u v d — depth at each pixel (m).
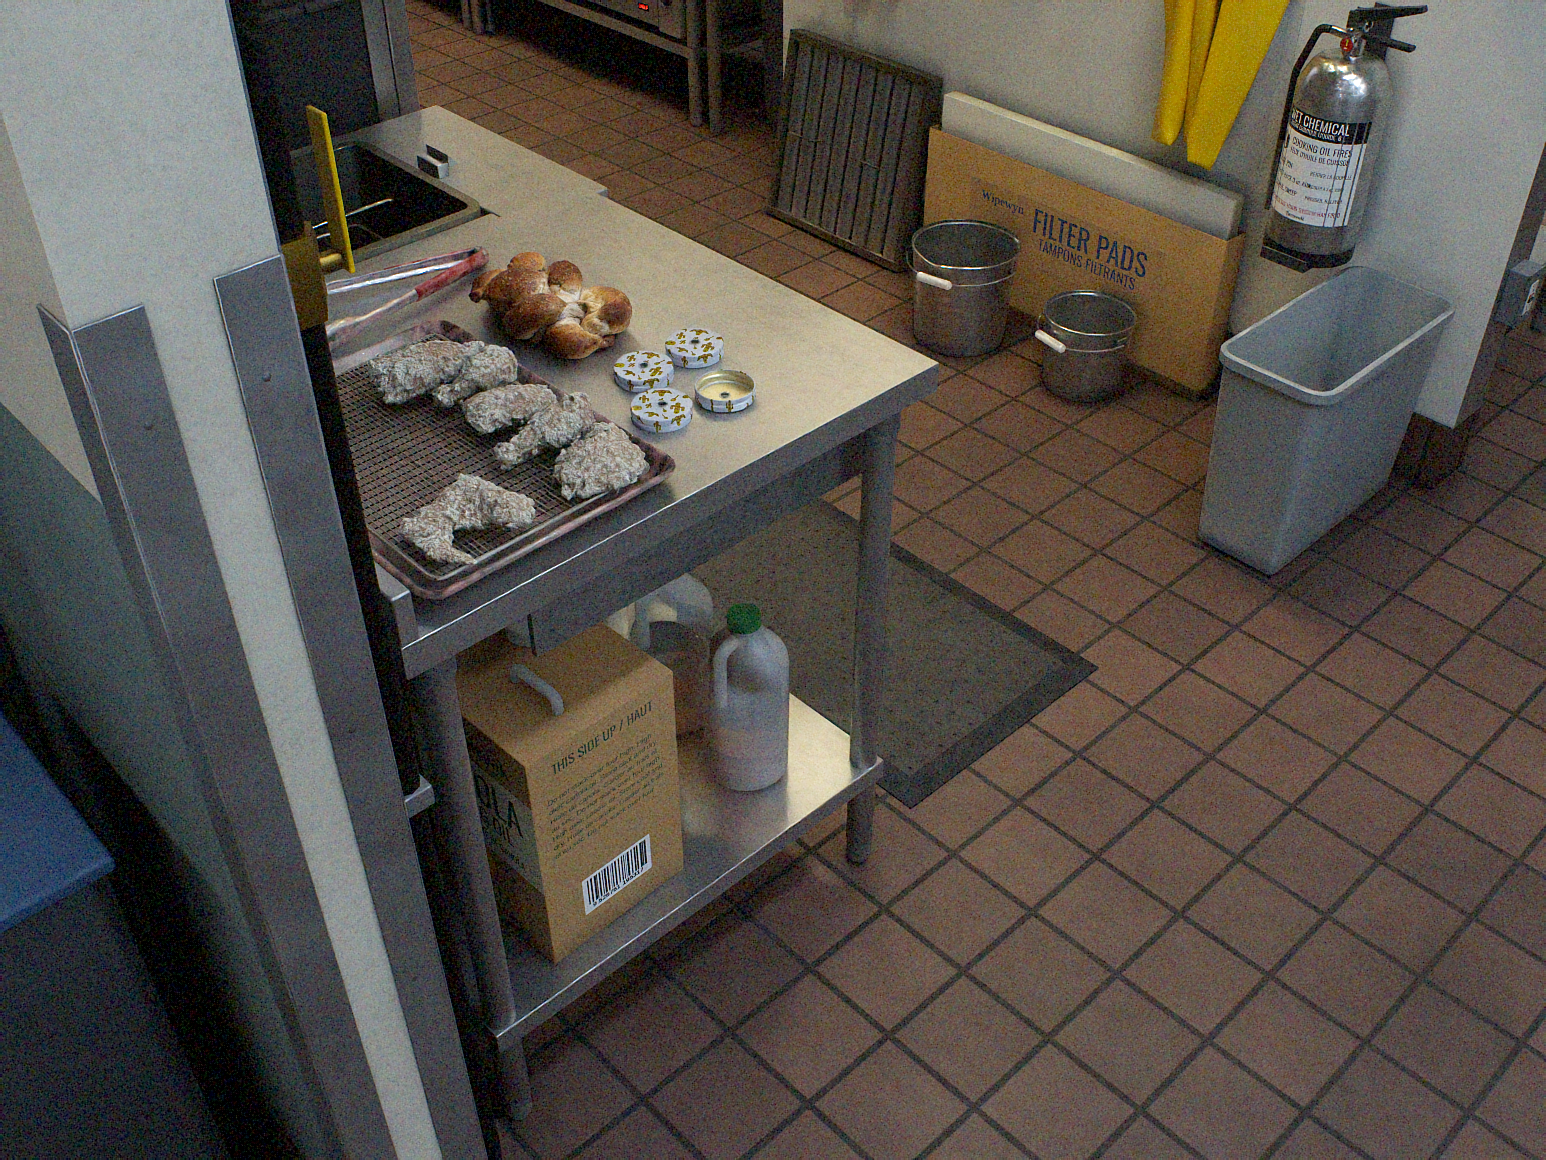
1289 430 2.722
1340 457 2.855
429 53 5.207
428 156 2.330
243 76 0.957
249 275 1.021
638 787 1.917
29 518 1.326
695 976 2.214
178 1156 1.583
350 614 1.226
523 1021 1.902
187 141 0.948
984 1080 2.076
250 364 1.053
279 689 1.213
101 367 0.976
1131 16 3.209
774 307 1.933
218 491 1.086
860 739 2.199
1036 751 2.571
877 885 2.346
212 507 1.089
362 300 1.953
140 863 1.741
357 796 1.330
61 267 0.929
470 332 1.886
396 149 2.406
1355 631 2.811
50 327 0.976
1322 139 2.811
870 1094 2.060
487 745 1.782
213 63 0.936
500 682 1.841
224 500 1.094
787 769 2.237
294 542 1.153
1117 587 2.914
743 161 4.475
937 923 2.288
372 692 1.284
